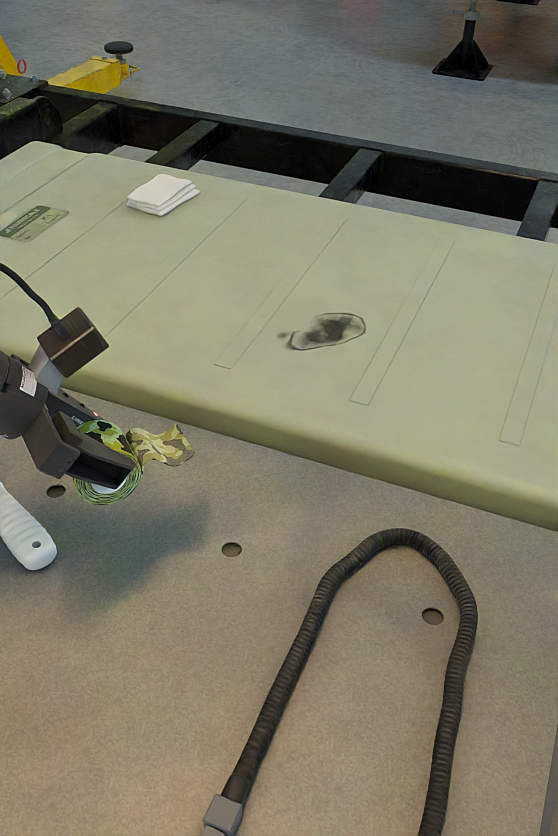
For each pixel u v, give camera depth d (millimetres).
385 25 4454
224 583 791
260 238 1335
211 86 3624
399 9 4719
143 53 3961
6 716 681
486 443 966
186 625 754
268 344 1109
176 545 826
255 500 877
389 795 639
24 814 621
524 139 3244
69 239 1314
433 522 858
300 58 3966
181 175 1511
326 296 1205
